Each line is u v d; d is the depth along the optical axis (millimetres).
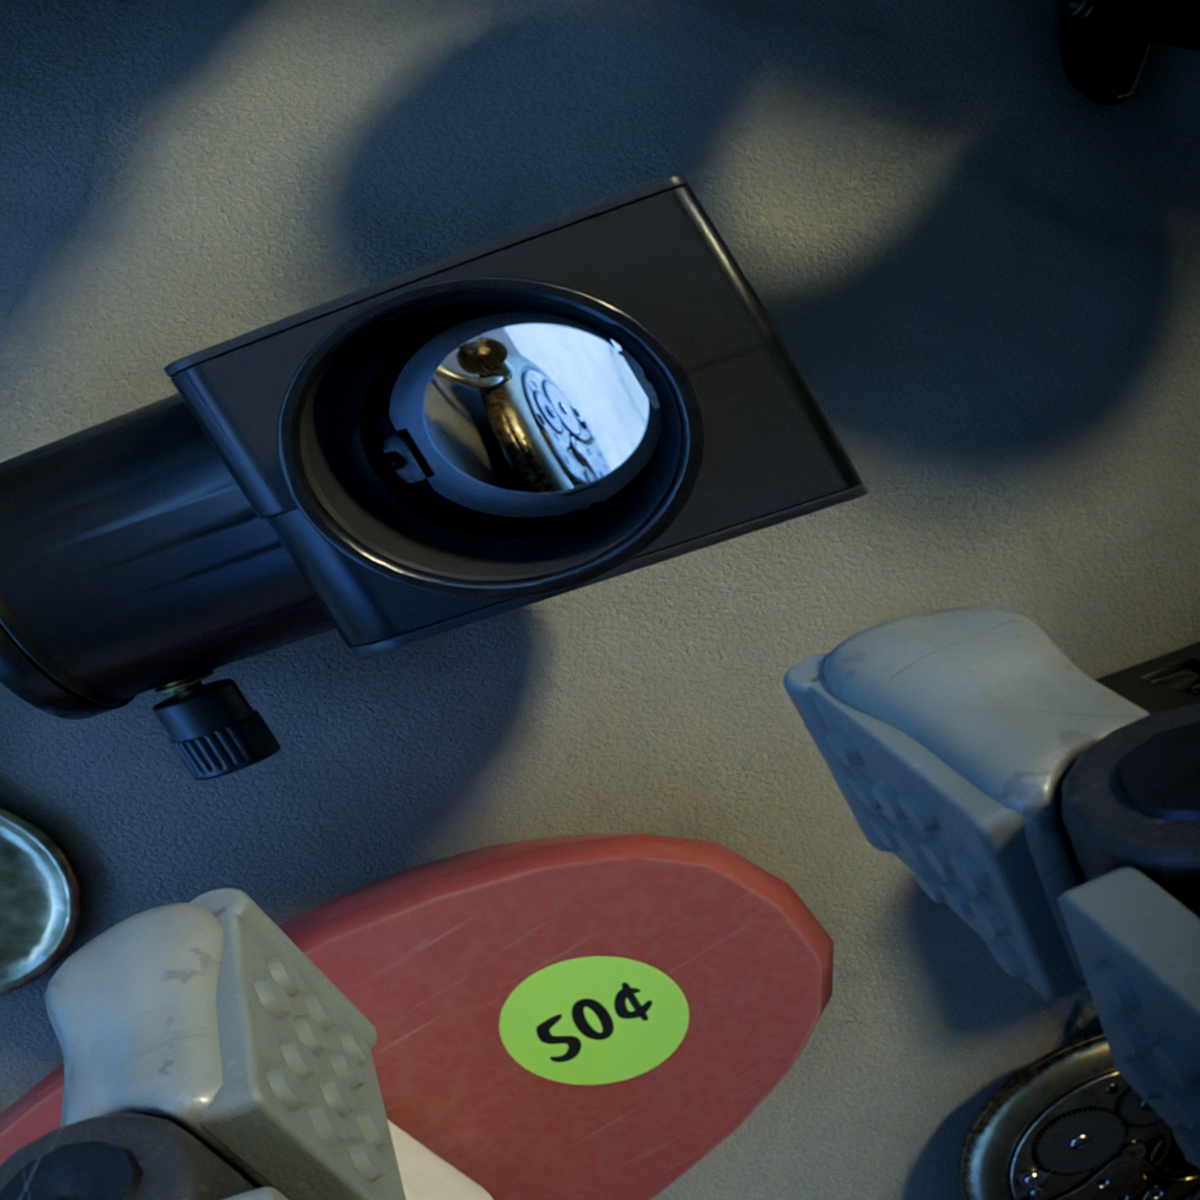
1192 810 56
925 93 180
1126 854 57
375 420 182
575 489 163
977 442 191
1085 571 194
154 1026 76
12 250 191
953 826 68
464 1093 177
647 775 203
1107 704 67
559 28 181
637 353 122
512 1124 178
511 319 155
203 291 191
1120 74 174
